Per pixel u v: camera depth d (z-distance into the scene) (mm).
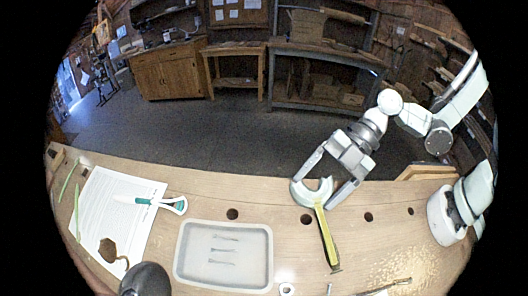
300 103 1816
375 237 207
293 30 1284
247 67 2134
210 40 1815
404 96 2393
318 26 1233
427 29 1434
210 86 1965
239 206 247
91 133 1618
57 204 140
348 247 201
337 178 1326
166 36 1563
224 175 287
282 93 1942
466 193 134
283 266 185
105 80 3545
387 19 2613
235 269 177
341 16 1360
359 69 1900
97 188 224
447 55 1175
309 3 1400
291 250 202
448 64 1248
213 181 277
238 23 1637
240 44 1601
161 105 2081
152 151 1439
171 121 1798
